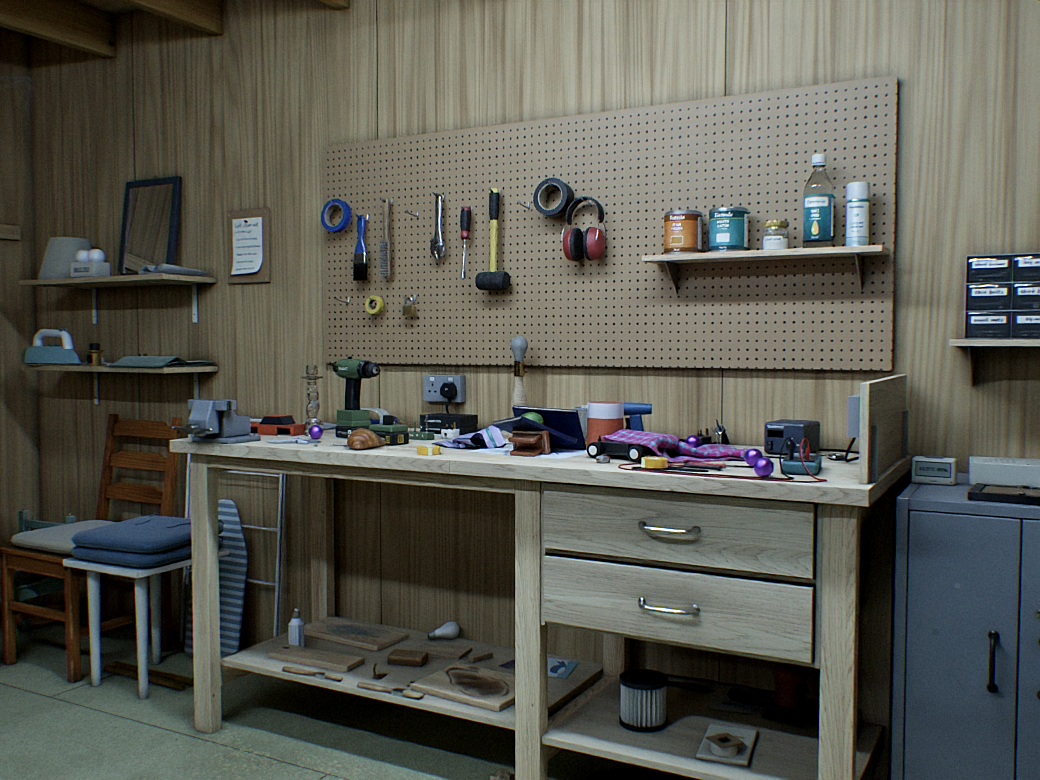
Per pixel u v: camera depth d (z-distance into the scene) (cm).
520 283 302.8
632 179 283.2
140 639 320.0
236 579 357.2
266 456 269.9
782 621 206.0
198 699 294.5
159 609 355.4
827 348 258.5
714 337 273.4
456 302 314.5
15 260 413.4
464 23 311.4
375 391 335.3
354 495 341.8
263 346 359.4
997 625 198.3
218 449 278.8
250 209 359.5
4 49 406.8
